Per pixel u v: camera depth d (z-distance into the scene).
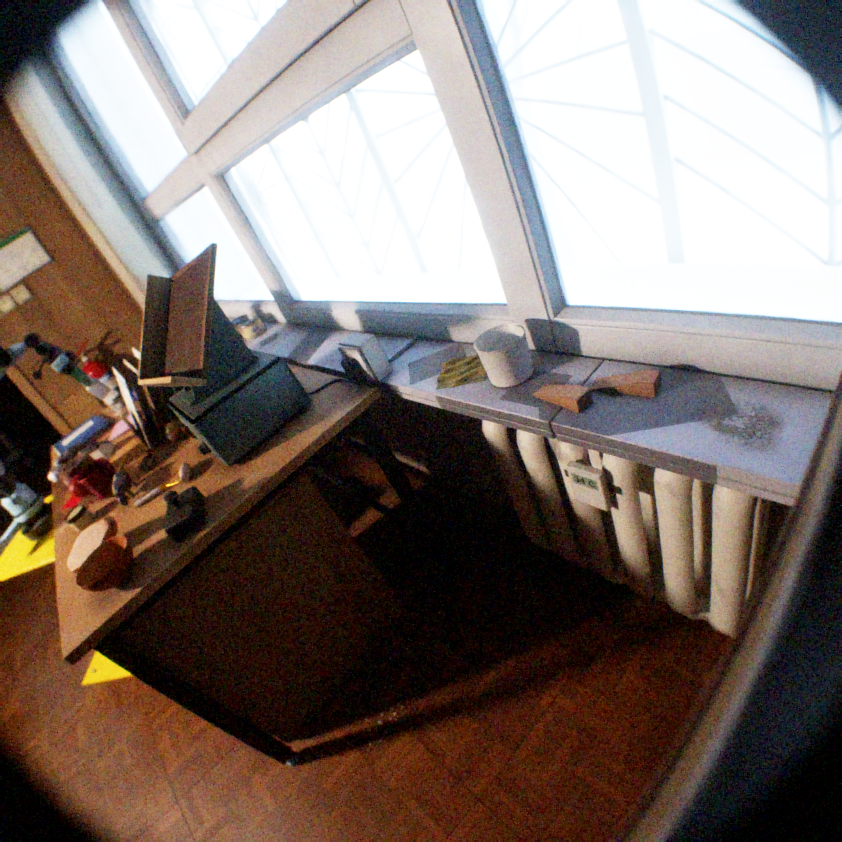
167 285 1.098
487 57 0.573
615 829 0.777
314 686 1.210
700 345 0.619
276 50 0.768
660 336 0.657
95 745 1.399
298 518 1.072
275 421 1.017
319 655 1.199
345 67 0.720
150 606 0.833
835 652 0.163
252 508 0.929
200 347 0.858
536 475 0.945
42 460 4.415
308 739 1.178
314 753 1.141
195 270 0.918
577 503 0.905
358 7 0.614
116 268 2.004
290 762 1.133
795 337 0.519
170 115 1.214
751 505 0.609
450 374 0.905
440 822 0.910
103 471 1.126
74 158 1.705
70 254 2.399
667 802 0.155
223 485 0.947
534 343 0.856
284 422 1.032
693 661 0.962
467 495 1.664
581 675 1.046
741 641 0.189
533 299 0.786
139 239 1.946
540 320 0.807
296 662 1.155
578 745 0.930
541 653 1.127
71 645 0.730
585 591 1.208
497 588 1.324
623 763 0.867
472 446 1.396
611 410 0.659
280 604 1.089
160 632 0.913
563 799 0.859
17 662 1.936
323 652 1.205
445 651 1.236
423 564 1.501
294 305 1.573
